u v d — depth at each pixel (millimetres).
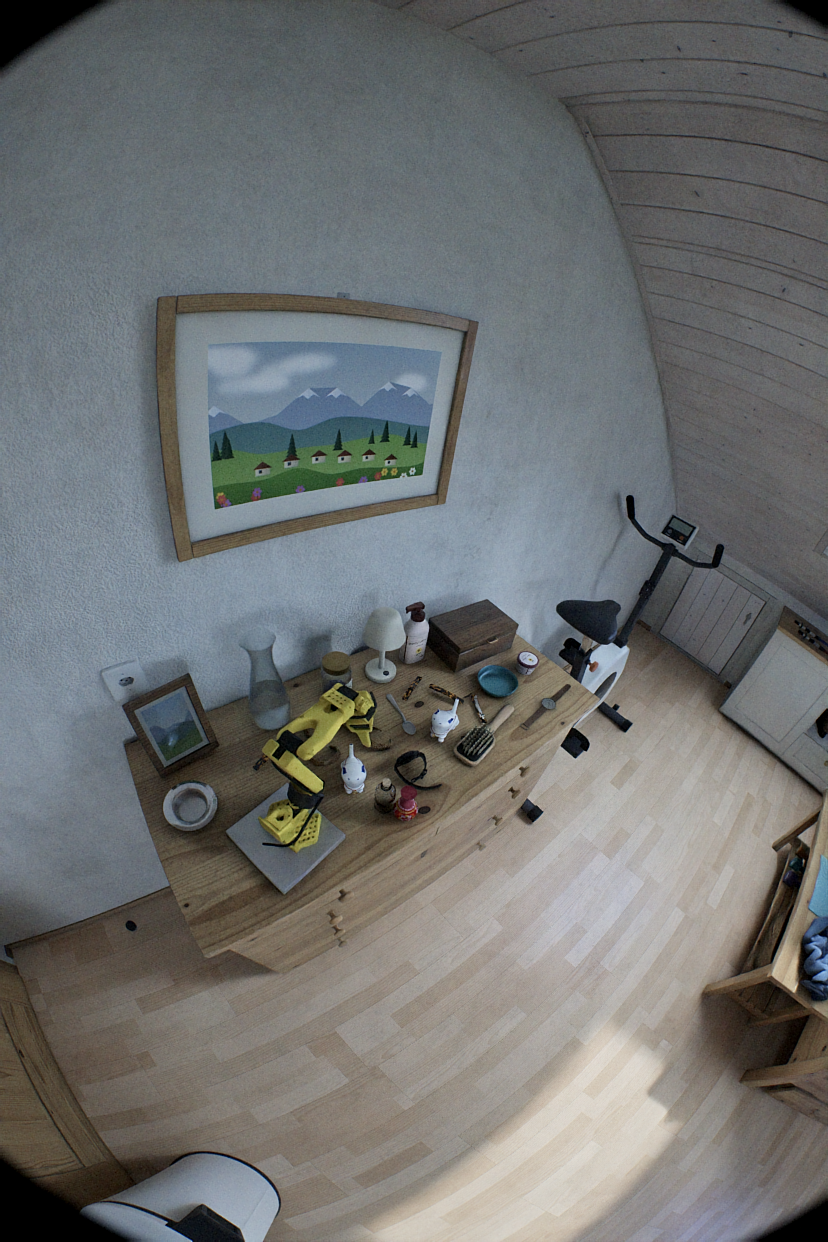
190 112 204
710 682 2651
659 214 674
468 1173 457
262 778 766
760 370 957
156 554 619
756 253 586
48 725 588
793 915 903
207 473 598
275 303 494
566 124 494
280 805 696
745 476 1544
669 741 2155
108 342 381
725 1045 783
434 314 674
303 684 991
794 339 741
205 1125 445
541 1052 874
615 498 1685
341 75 259
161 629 698
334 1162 450
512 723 1000
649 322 1128
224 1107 533
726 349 993
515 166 541
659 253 814
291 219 429
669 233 718
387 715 961
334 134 349
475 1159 510
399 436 812
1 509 381
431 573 1157
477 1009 1010
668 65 192
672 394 1434
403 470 872
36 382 335
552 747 1175
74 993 648
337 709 644
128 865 929
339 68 245
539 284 792
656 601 2940
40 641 519
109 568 567
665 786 1894
